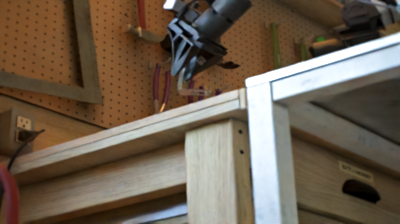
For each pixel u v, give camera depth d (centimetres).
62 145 153.8
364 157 153.5
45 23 202.8
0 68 187.4
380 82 122.9
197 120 136.2
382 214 156.0
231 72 254.0
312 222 143.8
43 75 196.3
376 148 139.9
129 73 219.2
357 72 113.5
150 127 141.9
